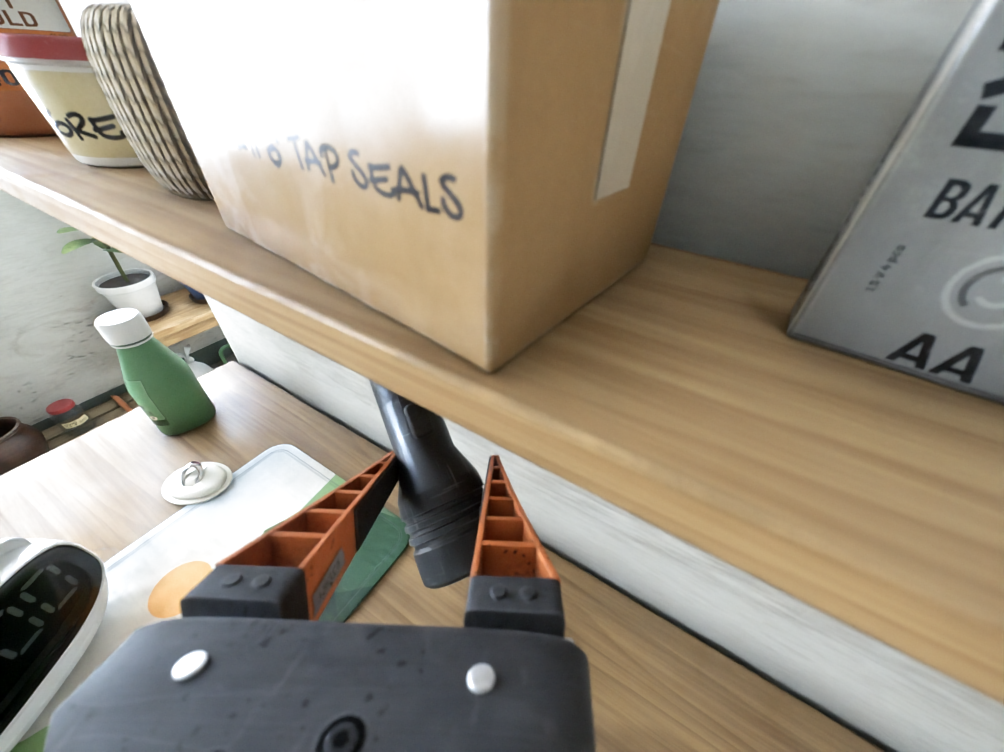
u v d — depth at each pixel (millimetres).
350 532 141
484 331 87
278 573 108
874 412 92
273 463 440
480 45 56
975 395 98
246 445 462
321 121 87
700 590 301
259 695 74
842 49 121
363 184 89
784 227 153
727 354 108
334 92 80
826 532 67
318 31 75
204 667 79
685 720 286
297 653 83
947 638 61
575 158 83
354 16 67
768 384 98
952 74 75
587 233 103
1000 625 57
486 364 93
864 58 120
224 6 89
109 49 148
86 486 409
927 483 76
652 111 103
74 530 372
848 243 97
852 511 70
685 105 119
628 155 101
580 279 112
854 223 95
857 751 277
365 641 86
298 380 508
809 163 139
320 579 120
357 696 75
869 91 123
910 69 116
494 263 76
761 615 280
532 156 71
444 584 167
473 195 70
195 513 389
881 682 254
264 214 131
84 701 73
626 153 100
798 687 302
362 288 113
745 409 90
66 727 69
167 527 377
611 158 94
